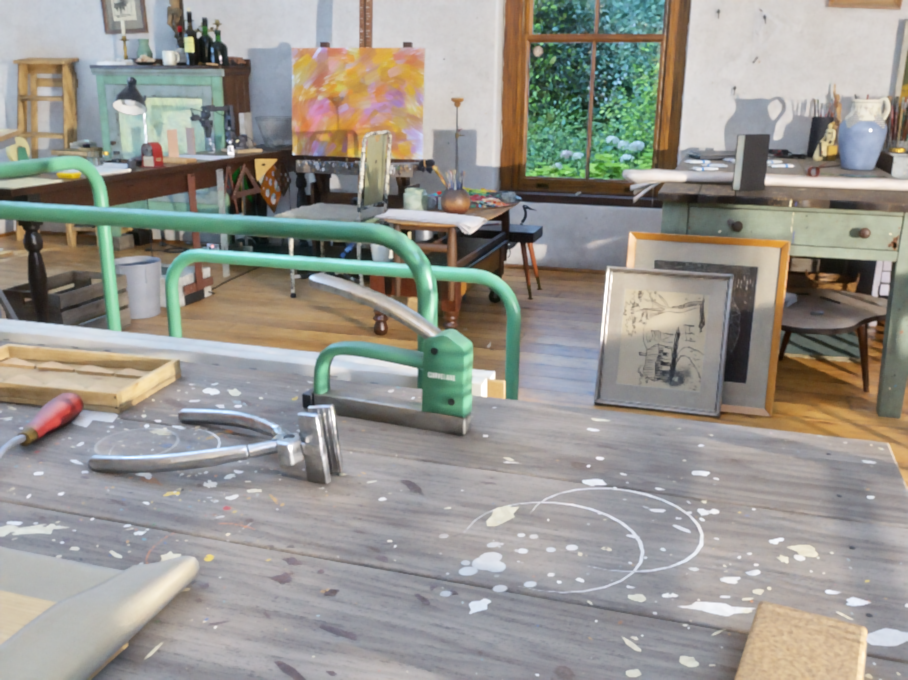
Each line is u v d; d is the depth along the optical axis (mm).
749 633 497
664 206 3140
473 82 5340
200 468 758
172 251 5943
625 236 5321
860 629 500
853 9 4644
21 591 572
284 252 5810
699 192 3107
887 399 3093
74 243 6079
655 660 512
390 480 739
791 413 3139
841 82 4752
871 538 653
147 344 1206
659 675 499
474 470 760
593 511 690
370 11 4942
